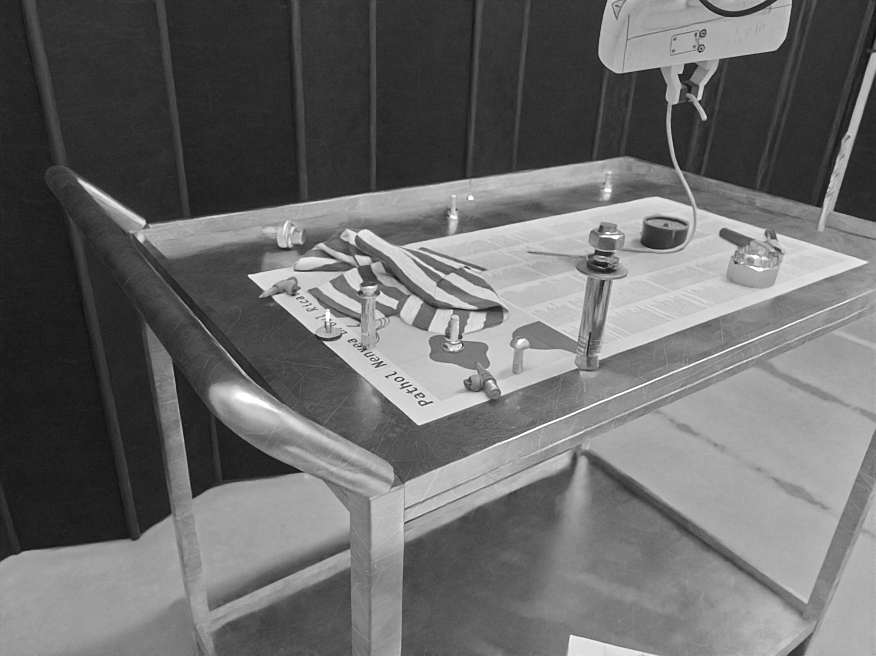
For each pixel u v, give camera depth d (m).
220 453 1.677
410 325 0.631
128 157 1.265
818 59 2.478
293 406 0.468
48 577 1.440
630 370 0.574
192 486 1.638
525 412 0.510
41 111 1.123
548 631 1.084
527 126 1.831
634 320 0.661
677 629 1.098
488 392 0.524
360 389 0.529
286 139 1.388
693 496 1.762
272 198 1.434
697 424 2.059
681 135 2.126
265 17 1.283
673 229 0.828
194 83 1.305
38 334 1.282
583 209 0.991
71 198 0.601
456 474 0.426
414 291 0.674
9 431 1.353
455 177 1.676
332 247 0.736
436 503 0.426
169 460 0.906
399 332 0.617
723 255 0.839
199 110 1.327
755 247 0.850
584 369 0.572
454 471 0.424
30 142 1.139
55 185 0.646
